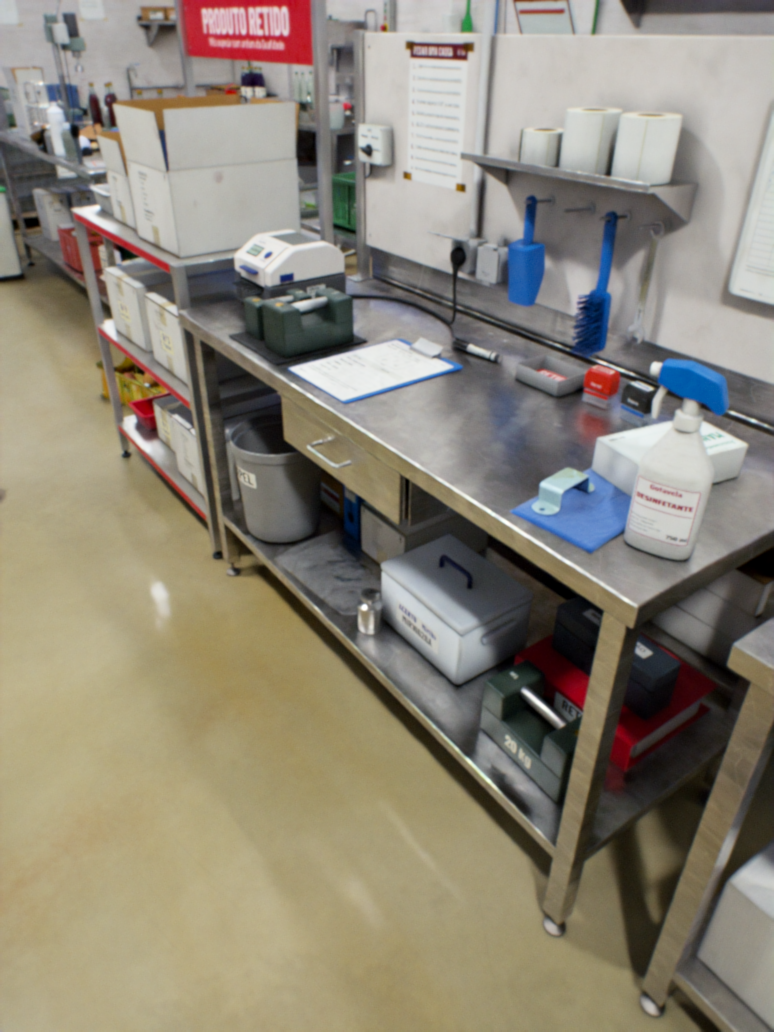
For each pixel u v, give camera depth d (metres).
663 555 1.081
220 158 2.032
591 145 1.382
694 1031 1.354
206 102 2.240
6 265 5.223
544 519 1.162
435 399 1.543
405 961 1.452
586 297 1.529
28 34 6.577
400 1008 1.384
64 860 1.629
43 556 2.555
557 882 1.411
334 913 1.529
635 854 1.637
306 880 1.588
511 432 1.417
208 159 2.014
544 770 1.461
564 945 1.477
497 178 1.683
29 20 6.539
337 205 2.819
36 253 5.917
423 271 2.123
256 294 1.936
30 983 1.423
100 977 1.431
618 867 1.612
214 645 2.187
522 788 1.492
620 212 1.493
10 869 1.613
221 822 1.703
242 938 1.489
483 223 1.804
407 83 1.868
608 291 1.573
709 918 1.349
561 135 1.471
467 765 1.556
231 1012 1.379
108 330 2.781
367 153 1.995
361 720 1.950
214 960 1.455
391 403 1.527
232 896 1.560
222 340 1.838
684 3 3.871
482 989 1.410
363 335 1.861
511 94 1.620
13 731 1.925
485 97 1.663
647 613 1.018
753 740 0.988
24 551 2.580
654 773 1.522
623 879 1.589
